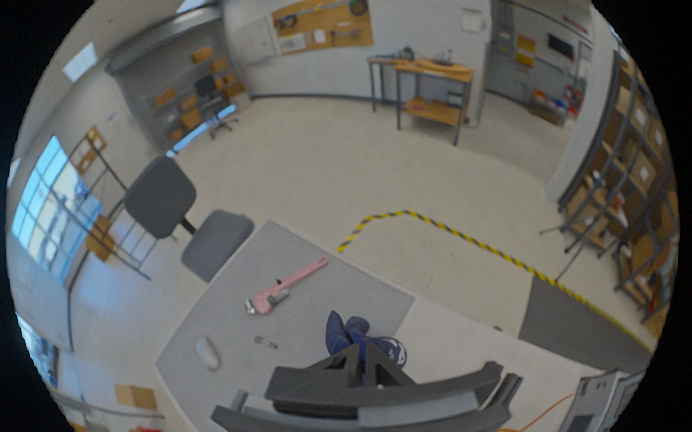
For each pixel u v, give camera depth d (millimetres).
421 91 2343
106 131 1897
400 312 472
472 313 1047
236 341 471
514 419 224
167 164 866
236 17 2374
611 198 485
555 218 1273
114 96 1689
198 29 2315
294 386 62
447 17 1297
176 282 1475
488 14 967
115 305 1369
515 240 1258
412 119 2451
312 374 67
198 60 2571
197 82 2561
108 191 2414
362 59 2388
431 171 1804
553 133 2119
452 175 1741
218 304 543
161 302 1364
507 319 961
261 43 2818
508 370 318
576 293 856
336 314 232
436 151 1978
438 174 1769
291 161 2200
